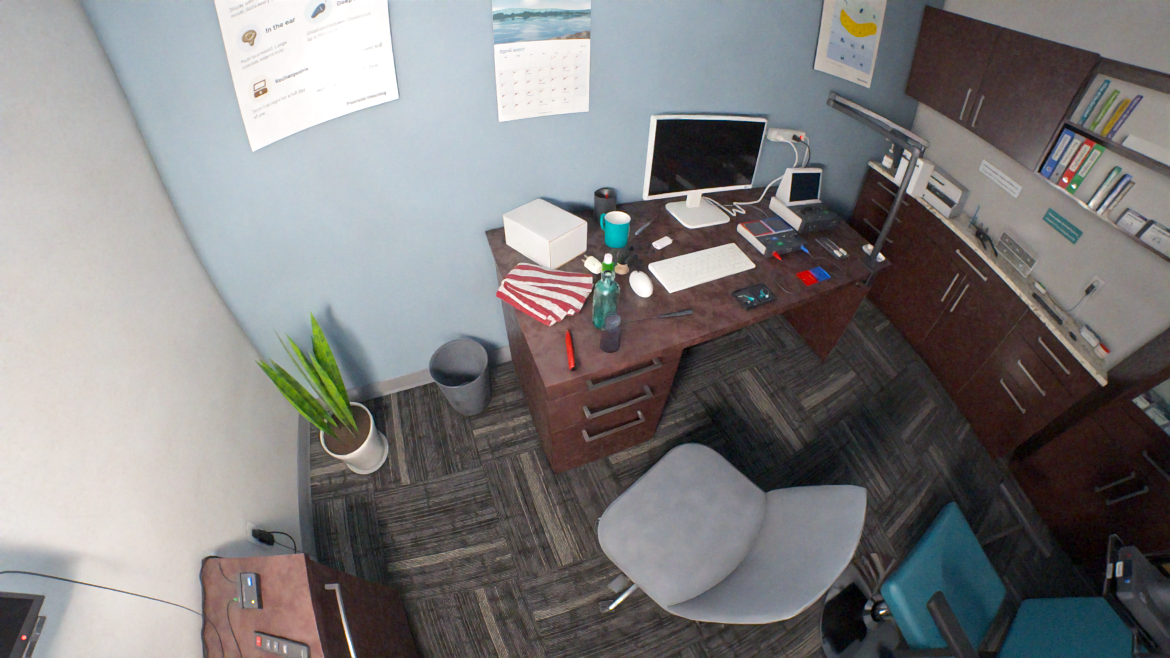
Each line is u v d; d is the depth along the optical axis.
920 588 0.590
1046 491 0.848
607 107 1.164
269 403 1.227
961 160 1.435
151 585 0.312
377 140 0.958
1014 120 0.841
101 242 0.385
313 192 0.967
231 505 0.741
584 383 1.031
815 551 0.581
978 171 1.330
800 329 1.965
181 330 0.721
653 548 0.860
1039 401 0.906
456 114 1.007
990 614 0.438
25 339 0.194
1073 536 0.644
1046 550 0.389
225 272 0.957
